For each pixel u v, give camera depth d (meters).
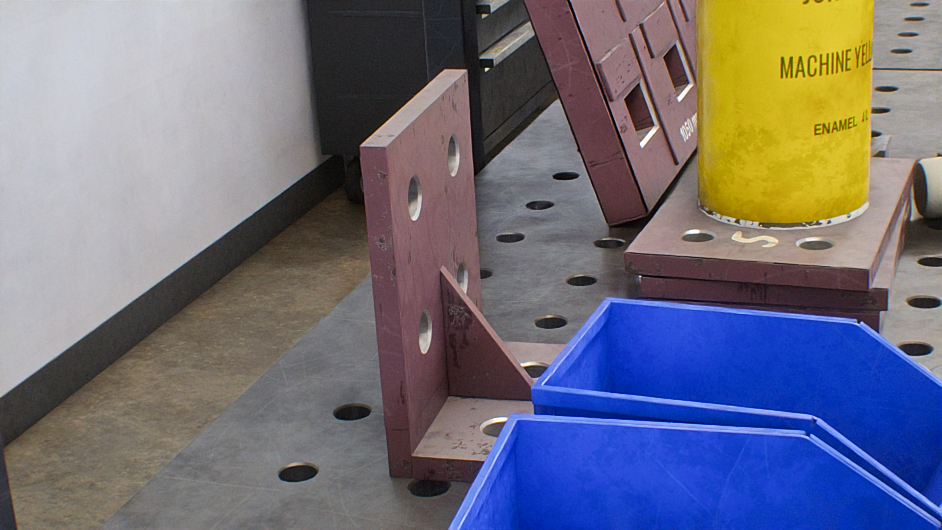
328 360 1.347
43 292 3.305
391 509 1.104
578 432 0.930
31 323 3.272
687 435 0.913
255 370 3.482
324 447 1.197
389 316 1.102
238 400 1.284
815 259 1.328
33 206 3.255
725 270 1.344
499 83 4.385
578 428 0.929
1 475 1.040
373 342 1.376
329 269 4.036
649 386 1.108
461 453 1.135
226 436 1.225
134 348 3.637
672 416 0.946
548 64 1.572
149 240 3.688
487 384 1.212
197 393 3.389
